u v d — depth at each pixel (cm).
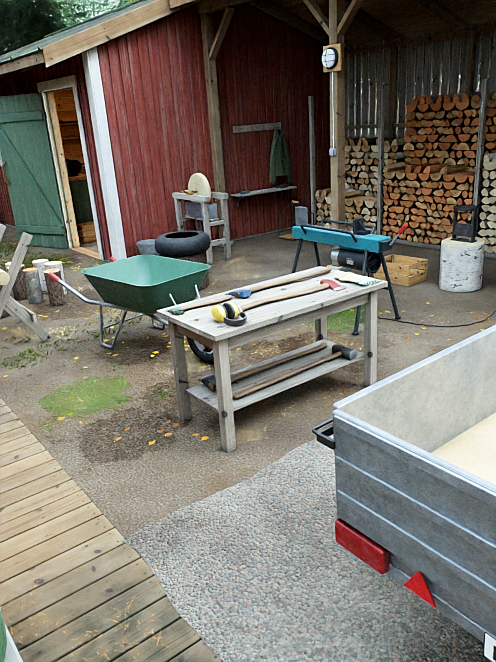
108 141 661.0
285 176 826.4
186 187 737.8
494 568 128.0
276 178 819.1
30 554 241.1
